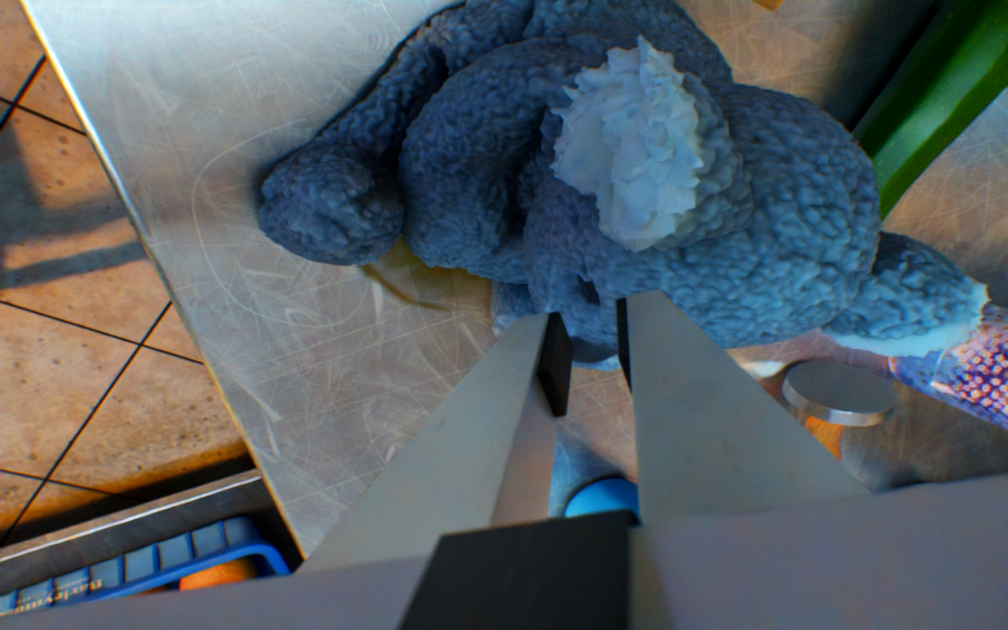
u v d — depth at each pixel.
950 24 0.382
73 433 1.274
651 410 0.100
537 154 0.279
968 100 0.384
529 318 0.155
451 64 0.304
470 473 0.096
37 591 1.119
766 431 0.088
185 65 0.302
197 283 0.339
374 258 0.325
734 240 0.203
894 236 0.253
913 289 0.232
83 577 1.120
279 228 0.293
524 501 0.098
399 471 0.102
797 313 0.215
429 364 0.397
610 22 0.290
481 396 0.120
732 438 0.088
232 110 0.315
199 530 1.186
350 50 0.320
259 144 0.324
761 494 0.076
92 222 1.148
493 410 0.114
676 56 0.285
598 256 0.226
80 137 1.096
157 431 1.323
